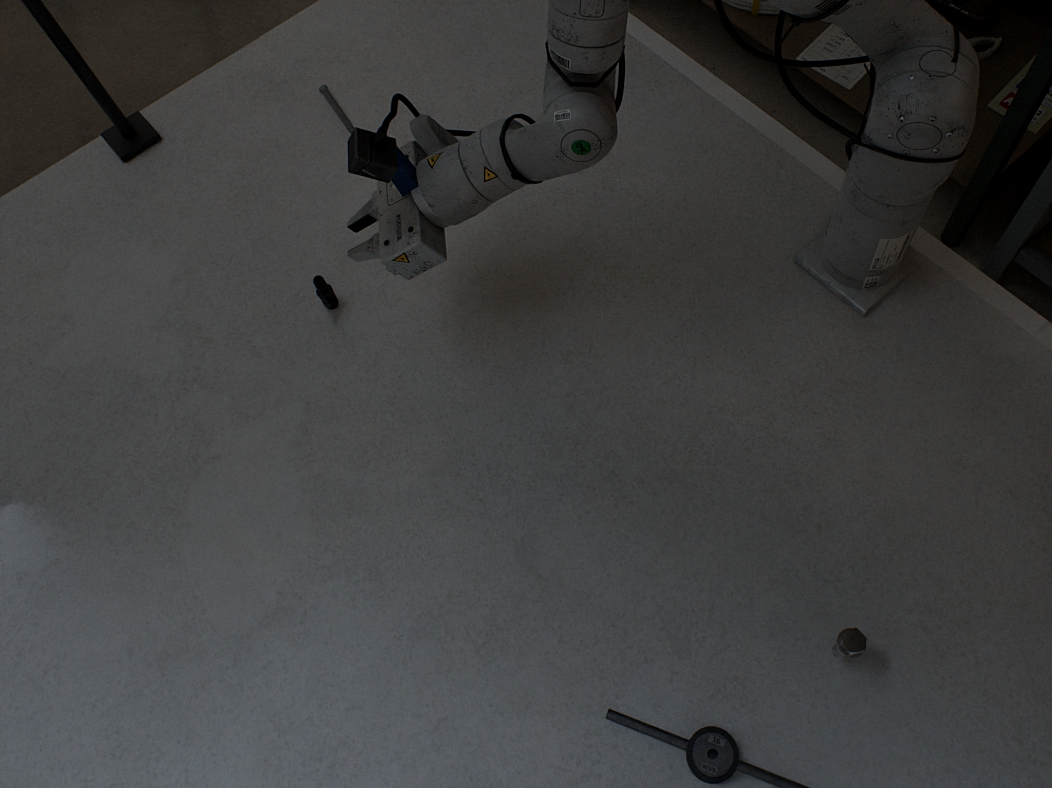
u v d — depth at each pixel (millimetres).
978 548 972
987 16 2167
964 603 946
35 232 1229
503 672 937
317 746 913
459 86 1313
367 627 965
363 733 917
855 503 1001
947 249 1149
